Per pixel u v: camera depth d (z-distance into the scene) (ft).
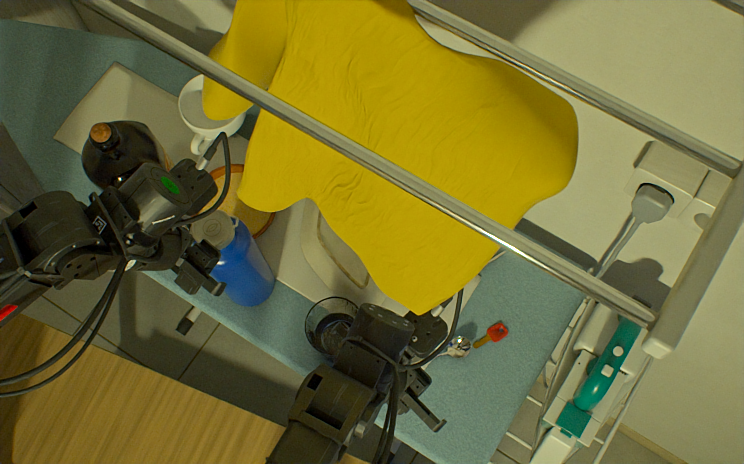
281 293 3.910
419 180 1.294
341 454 2.572
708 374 4.426
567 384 3.555
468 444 3.643
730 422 4.861
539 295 3.882
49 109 4.293
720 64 2.378
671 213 2.965
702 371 4.439
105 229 2.531
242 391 6.629
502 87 1.590
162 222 2.579
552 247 4.187
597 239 3.811
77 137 4.224
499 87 1.584
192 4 4.203
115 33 5.314
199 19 4.317
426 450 3.643
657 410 5.473
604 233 3.718
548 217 3.914
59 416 3.790
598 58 2.677
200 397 3.809
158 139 4.210
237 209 3.932
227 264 3.277
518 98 1.621
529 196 1.794
